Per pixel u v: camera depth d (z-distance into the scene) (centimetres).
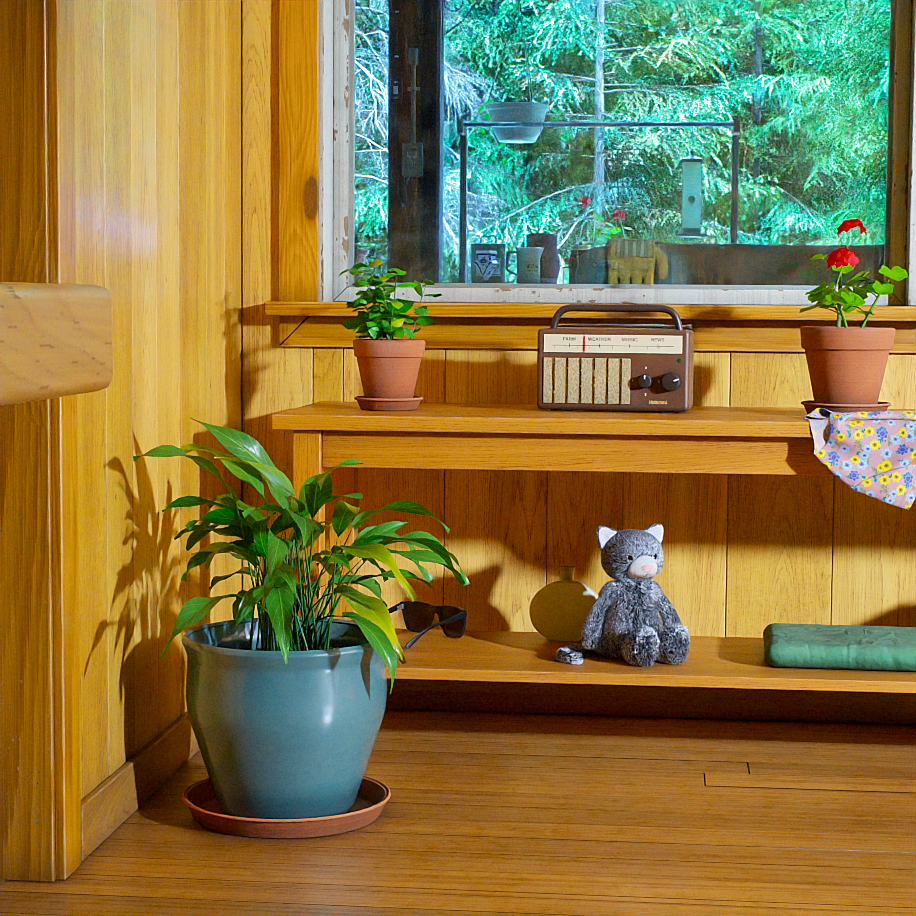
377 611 262.4
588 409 319.0
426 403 341.7
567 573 333.6
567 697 350.5
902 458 294.6
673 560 347.7
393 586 353.5
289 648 274.1
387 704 354.1
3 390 33.9
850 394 307.2
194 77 314.6
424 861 258.3
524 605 351.2
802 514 344.6
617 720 346.6
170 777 302.5
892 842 268.9
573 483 348.5
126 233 276.7
